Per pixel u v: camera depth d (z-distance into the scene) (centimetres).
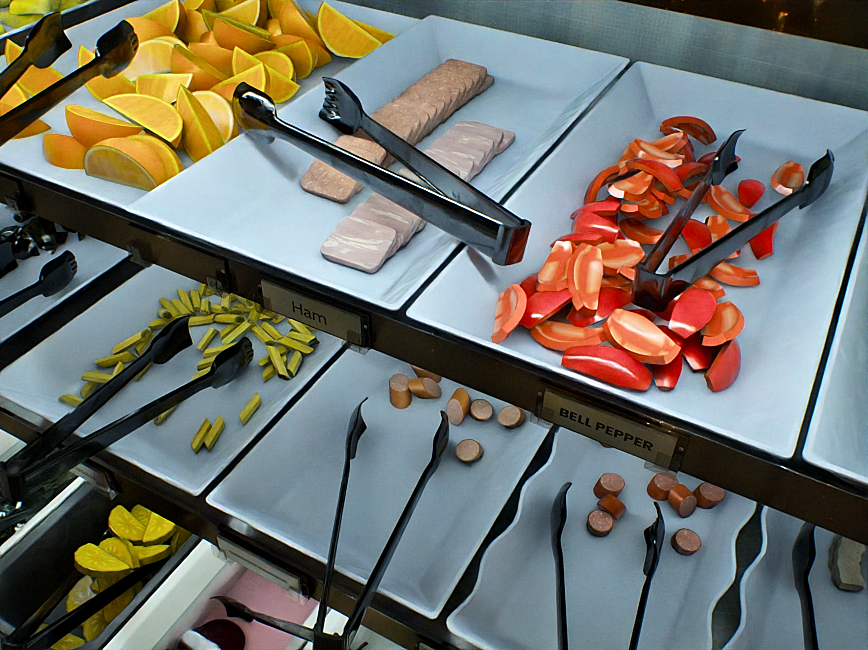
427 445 74.0
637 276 51.1
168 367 81.0
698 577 63.6
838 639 60.5
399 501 69.2
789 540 66.9
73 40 85.1
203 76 74.4
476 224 52.2
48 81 77.1
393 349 54.6
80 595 91.8
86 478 72.6
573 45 86.5
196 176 61.4
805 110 72.6
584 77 79.8
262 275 56.7
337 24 84.4
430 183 60.1
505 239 51.0
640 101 76.0
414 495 64.6
